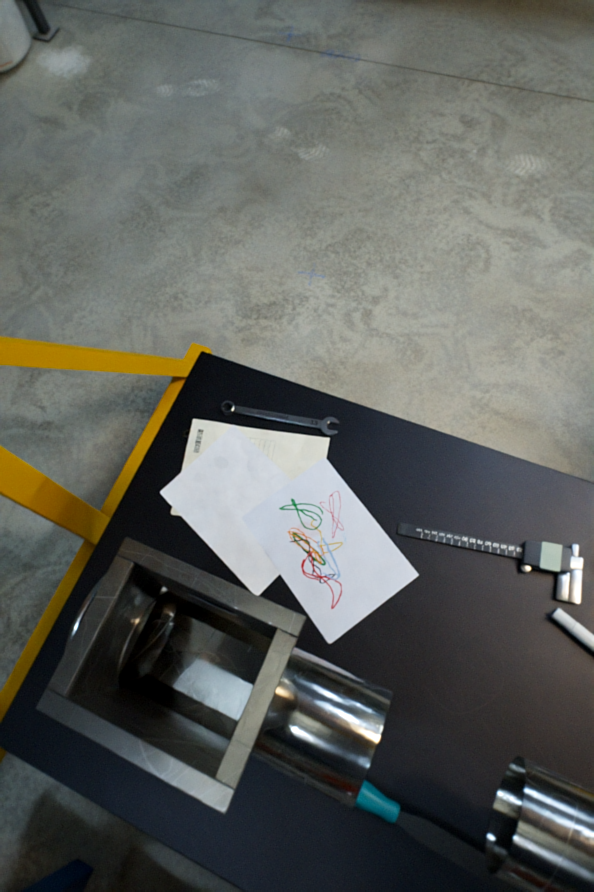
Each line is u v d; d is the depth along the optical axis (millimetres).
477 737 701
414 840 670
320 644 761
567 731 692
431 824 660
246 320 1926
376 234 1993
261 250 2027
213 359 942
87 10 2656
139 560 526
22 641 1619
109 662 550
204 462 874
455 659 735
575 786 511
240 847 687
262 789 707
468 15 2340
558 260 1870
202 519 843
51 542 1717
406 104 2201
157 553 526
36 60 2560
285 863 676
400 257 1947
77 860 1395
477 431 1689
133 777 729
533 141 2062
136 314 1988
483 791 679
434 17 2360
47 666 792
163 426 908
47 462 1818
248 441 879
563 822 480
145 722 519
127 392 1878
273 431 882
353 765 510
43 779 1481
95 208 2193
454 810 676
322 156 2154
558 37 2236
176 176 2204
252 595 502
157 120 2329
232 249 2043
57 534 1725
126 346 1944
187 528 841
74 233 2158
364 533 808
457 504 808
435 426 1710
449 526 798
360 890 658
